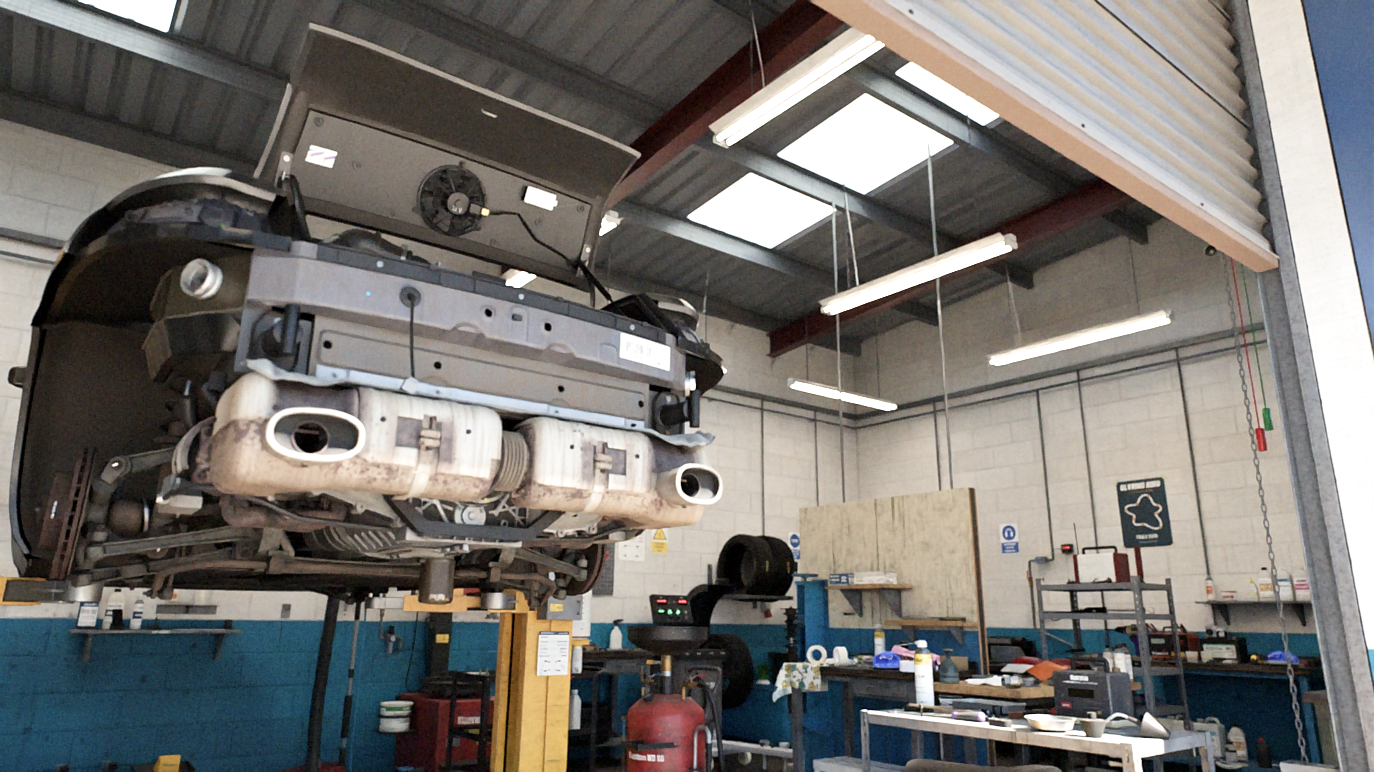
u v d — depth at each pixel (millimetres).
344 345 1772
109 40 5020
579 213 2665
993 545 8615
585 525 2183
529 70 5402
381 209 2360
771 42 5097
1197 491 7163
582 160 2557
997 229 7506
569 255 2692
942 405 9391
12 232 5562
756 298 9188
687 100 5675
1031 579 8145
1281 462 6733
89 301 1945
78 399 2479
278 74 5561
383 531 2099
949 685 4587
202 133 6134
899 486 9675
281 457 1526
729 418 9121
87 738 5334
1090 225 7864
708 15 5237
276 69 5569
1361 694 2258
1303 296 2516
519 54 5379
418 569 2397
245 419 1542
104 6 4969
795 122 6290
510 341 1937
